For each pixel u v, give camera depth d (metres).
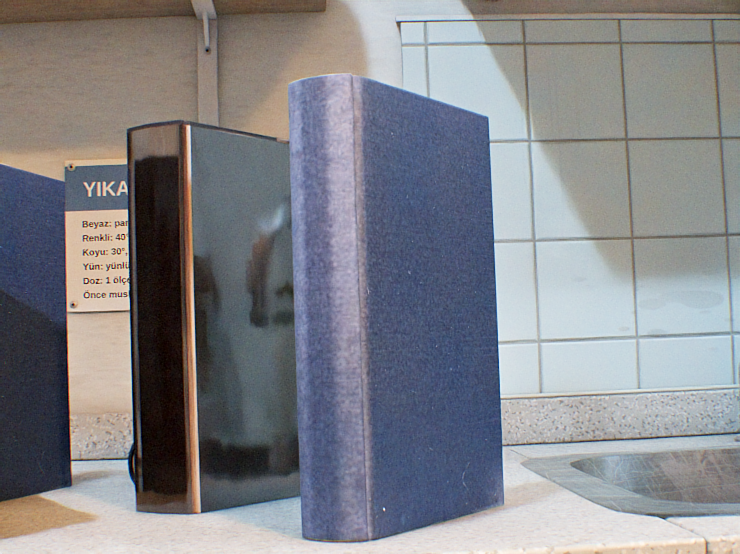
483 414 0.739
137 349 0.782
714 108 1.277
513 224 1.258
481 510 0.730
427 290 0.692
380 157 0.658
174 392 0.766
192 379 0.768
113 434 1.215
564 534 0.621
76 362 1.234
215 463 0.777
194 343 0.770
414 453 0.668
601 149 1.268
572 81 1.271
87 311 1.239
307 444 0.638
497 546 0.592
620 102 1.272
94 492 0.904
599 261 1.259
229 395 0.792
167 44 1.262
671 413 1.244
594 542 0.590
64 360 0.958
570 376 1.249
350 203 0.634
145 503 0.773
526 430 1.235
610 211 1.263
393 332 0.657
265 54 1.266
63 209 0.969
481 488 0.731
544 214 1.260
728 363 1.258
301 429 0.642
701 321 1.260
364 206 0.641
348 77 0.639
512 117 1.265
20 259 0.896
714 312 1.261
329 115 0.639
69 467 0.955
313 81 0.643
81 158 1.249
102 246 1.239
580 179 1.264
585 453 1.103
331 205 0.636
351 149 0.636
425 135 0.702
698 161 1.272
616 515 0.682
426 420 0.681
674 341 1.257
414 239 0.683
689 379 1.255
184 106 1.258
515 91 1.268
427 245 0.695
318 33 1.270
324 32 1.271
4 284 0.871
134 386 0.783
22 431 0.885
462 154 0.739
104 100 1.255
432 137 0.709
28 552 0.612
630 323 1.256
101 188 1.243
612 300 1.257
